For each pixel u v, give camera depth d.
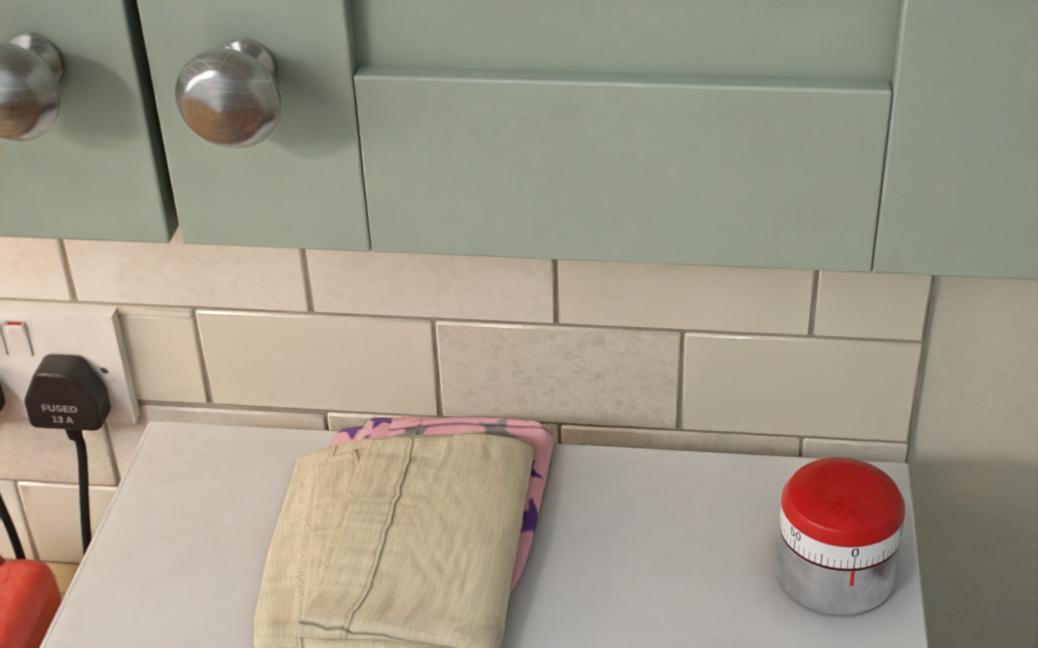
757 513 0.880
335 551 0.831
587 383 0.991
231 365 1.019
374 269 0.960
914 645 0.799
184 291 0.988
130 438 1.067
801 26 0.507
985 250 0.538
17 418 1.070
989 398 0.970
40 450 1.085
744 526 0.872
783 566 0.822
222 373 1.024
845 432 0.989
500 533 0.838
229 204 0.565
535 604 0.830
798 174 0.530
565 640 0.810
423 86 0.528
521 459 0.888
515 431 0.924
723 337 0.958
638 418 1.003
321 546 0.841
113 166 0.562
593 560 0.855
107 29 0.530
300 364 1.011
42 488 1.106
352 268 0.962
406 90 0.529
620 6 0.511
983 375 0.960
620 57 0.521
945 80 0.503
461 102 0.530
